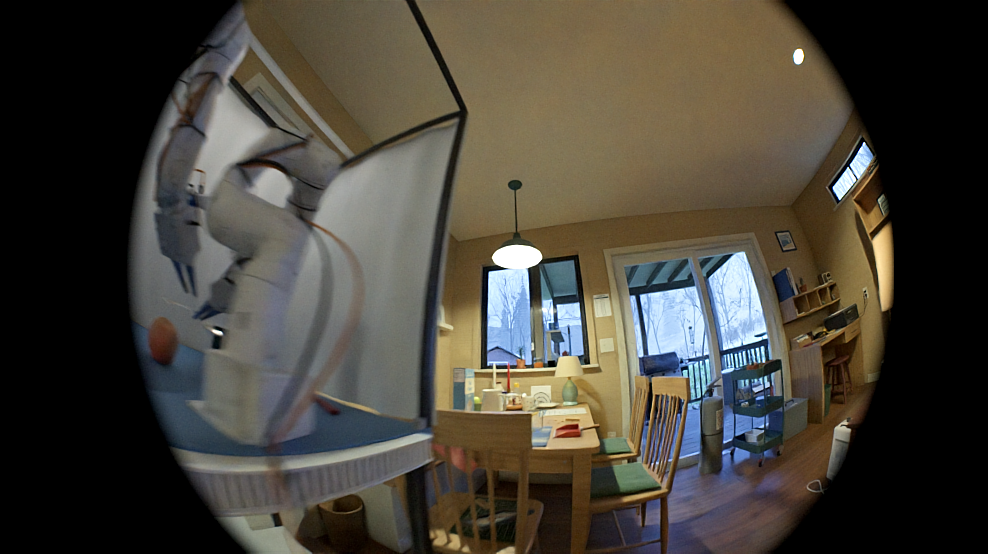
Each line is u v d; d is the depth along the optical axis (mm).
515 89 1142
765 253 1619
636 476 693
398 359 458
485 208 2187
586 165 1690
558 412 1293
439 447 684
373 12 589
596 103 1195
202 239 340
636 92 1074
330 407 310
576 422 986
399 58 881
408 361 458
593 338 1900
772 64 486
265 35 349
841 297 838
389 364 453
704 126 1166
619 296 2002
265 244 190
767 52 439
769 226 1684
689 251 1952
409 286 532
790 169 1177
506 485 1487
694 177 1650
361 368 489
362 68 876
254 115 469
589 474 588
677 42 698
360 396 459
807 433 554
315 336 173
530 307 2240
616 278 2072
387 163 799
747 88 755
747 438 983
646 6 565
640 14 618
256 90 472
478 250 2580
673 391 820
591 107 1226
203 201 173
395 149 832
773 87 627
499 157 1639
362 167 841
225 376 103
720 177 1578
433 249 494
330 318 555
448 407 1979
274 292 192
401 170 750
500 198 2064
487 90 1144
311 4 391
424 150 742
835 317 789
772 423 938
